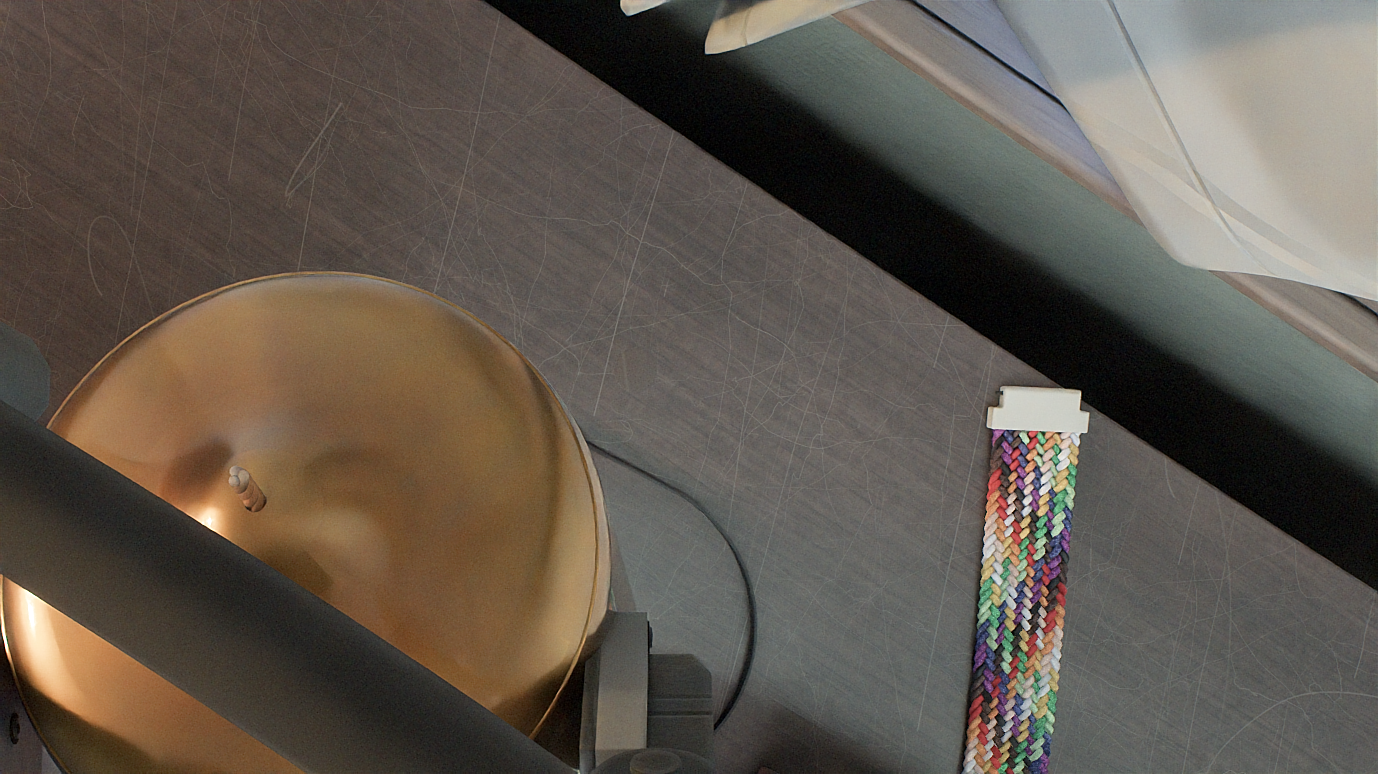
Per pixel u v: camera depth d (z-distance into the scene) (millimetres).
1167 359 936
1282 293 689
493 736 98
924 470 700
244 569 101
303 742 99
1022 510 702
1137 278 831
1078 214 791
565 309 681
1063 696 716
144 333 279
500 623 259
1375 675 725
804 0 541
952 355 696
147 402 272
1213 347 865
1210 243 635
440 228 674
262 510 253
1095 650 714
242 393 268
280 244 669
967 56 668
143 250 665
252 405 266
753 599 696
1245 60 552
